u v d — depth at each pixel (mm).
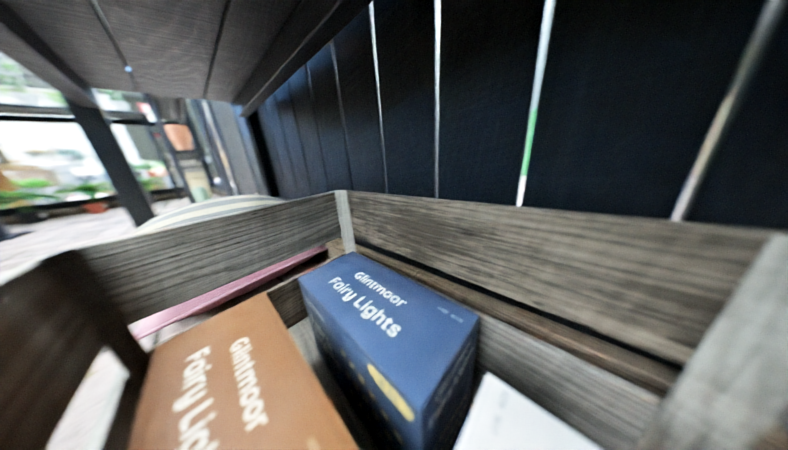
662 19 126
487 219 167
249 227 245
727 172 126
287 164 634
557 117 173
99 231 1130
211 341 148
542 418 86
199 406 107
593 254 125
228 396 110
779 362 86
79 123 407
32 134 5995
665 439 123
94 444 132
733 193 127
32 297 125
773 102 111
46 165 6237
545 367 169
